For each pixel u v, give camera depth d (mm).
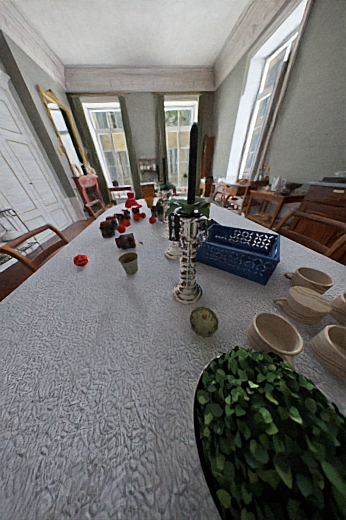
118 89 3851
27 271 1867
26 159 2530
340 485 92
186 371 301
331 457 104
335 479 94
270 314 339
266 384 141
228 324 387
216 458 133
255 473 112
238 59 3013
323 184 1391
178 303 457
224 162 4094
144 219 1308
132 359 326
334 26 1534
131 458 213
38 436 236
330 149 1691
